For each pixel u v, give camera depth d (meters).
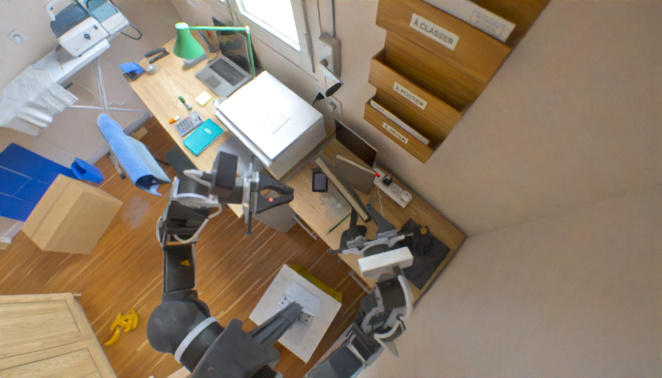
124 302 1.578
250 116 0.974
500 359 0.361
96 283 1.634
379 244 0.431
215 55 1.362
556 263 0.417
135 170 0.964
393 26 0.443
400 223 0.968
